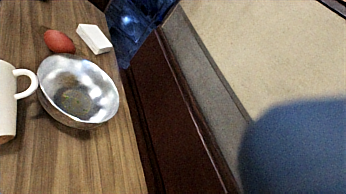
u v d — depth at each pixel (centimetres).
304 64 62.1
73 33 58.8
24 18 46.0
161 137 88.1
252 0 78.8
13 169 28.4
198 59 92.1
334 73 57.0
